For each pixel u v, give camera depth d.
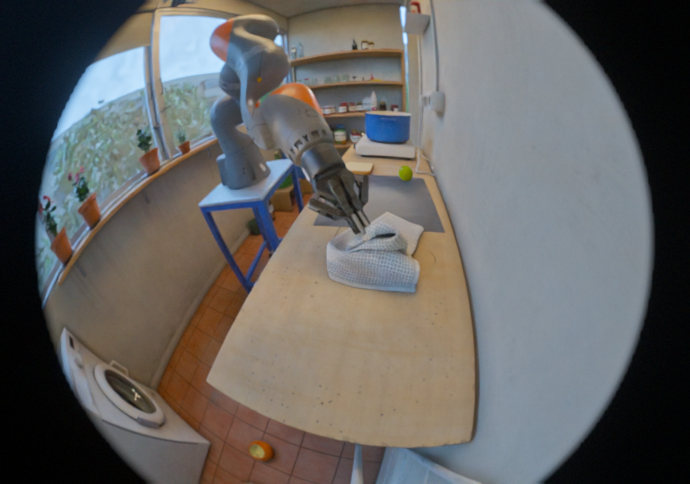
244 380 0.209
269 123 0.311
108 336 0.375
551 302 0.100
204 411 0.620
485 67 0.175
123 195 0.551
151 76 0.428
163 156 0.815
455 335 0.244
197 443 0.374
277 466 0.452
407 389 0.197
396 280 0.322
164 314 0.867
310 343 0.259
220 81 0.428
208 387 0.750
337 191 0.333
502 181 0.212
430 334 0.253
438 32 0.328
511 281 0.180
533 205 0.142
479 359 0.209
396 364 0.226
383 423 0.165
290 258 0.393
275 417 0.172
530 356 0.106
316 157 0.319
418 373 0.211
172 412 0.497
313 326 0.280
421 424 0.155
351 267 0.348
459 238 0.400
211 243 1.353
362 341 0.258
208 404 0.664
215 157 1.244
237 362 0.229
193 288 1.165
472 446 0.113
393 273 0.308
